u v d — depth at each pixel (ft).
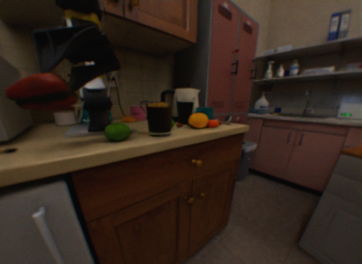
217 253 2.482
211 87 2.824
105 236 1.124
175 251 1.904
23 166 0.664
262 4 5.011
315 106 5.016
